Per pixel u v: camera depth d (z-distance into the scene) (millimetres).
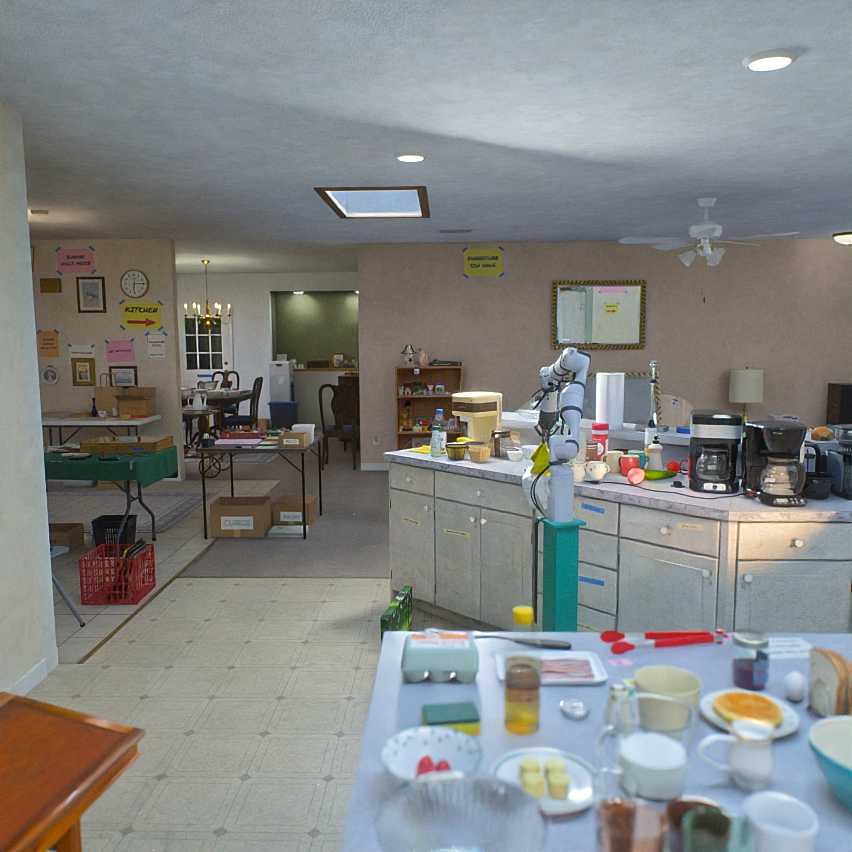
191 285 12830
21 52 2731
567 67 2925
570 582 2968
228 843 2422
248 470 9011
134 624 4254
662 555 3173
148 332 8204
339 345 13328
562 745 1276
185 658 3804
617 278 8630
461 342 8762
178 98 3277
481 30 2560
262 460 9674
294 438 5931
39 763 1431
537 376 8783
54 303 8197
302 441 5928
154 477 5458
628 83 3119
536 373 8779
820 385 8707
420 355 8583
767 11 2423
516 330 8729
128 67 2892
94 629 4186
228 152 4260
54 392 8310
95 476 5205
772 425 2987
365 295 8730
